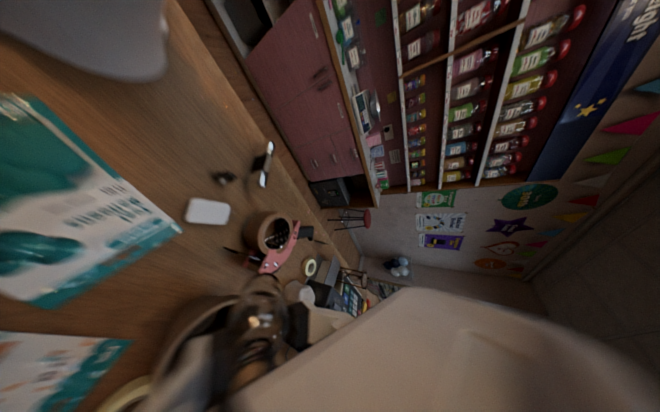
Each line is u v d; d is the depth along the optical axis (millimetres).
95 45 141
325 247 586
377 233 2720
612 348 1216
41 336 126
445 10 835
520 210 1478
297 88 1099
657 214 953
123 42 148
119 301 166
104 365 153
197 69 246
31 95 129
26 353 120
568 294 1576
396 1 793
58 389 130
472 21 760
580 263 1445
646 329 1022
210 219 233
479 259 2200
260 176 285
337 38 850
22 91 126
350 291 667
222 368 57
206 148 253
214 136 265
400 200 1980
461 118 1065
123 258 171
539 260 1812
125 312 169
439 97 1114
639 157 937
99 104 161
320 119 1206
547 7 714
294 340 79
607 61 678
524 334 52
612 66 681
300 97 1138
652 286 989
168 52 214
